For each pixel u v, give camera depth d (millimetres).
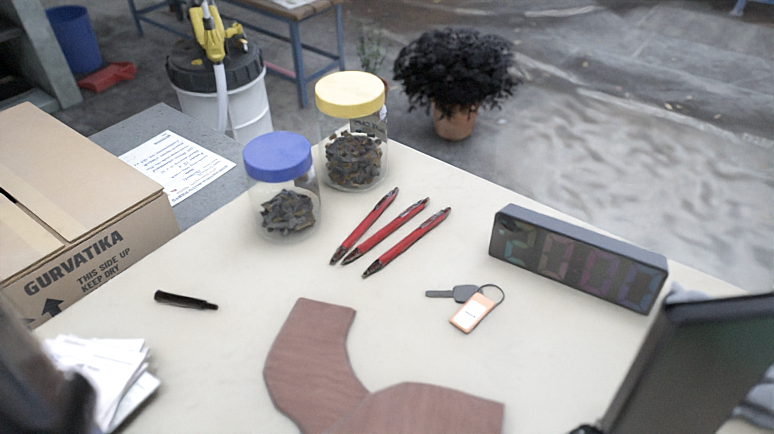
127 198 681
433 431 421
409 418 426
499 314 517
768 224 1917
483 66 2055
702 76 2725
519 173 2148
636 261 482
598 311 518
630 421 382
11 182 707
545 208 630
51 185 702
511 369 472
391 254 565
